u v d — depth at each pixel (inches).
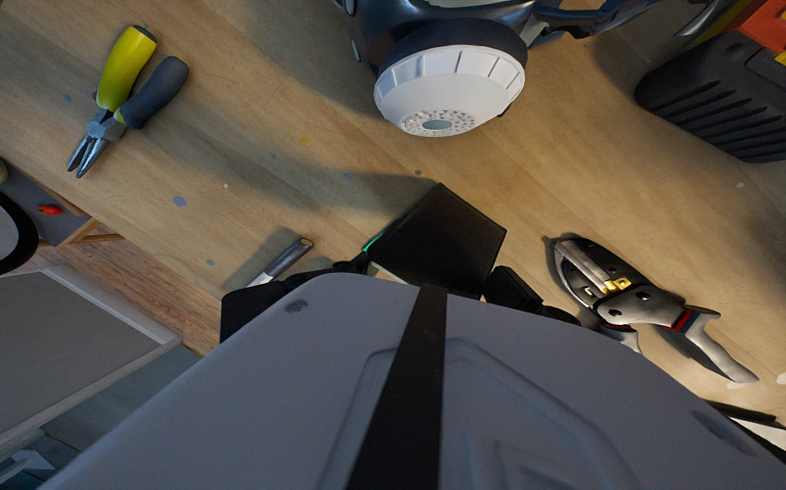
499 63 2.67
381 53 3.77
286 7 5.24
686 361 7.45
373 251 3.86
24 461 81.68
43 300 43.91
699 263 6.35
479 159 5.96
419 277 3.99
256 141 6.33
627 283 6.36
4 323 38.33
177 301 51.25
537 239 6.54
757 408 7.83
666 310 6.35
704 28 4.72
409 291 2.06
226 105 6.08
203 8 5.39
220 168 6.68
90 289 50.24
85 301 48.24
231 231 7.36
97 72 6.09
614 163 5.71
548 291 7.06
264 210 7.01
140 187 7.13
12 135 6.93
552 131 5.59
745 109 4.30
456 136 5.83
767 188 5.59
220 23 5.46
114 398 66.17
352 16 3.37
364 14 3.20
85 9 5.62
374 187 6.46
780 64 3.93
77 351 41.51
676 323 6.41
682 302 6.78
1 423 31.10
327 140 6.15
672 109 4.92
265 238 7.34
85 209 7.59
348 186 6.52
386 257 3.90
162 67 5.39
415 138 5.93
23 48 6.06
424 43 2.61
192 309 51.65
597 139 5.56
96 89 6.25
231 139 6.37
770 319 6.71
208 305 50.81
